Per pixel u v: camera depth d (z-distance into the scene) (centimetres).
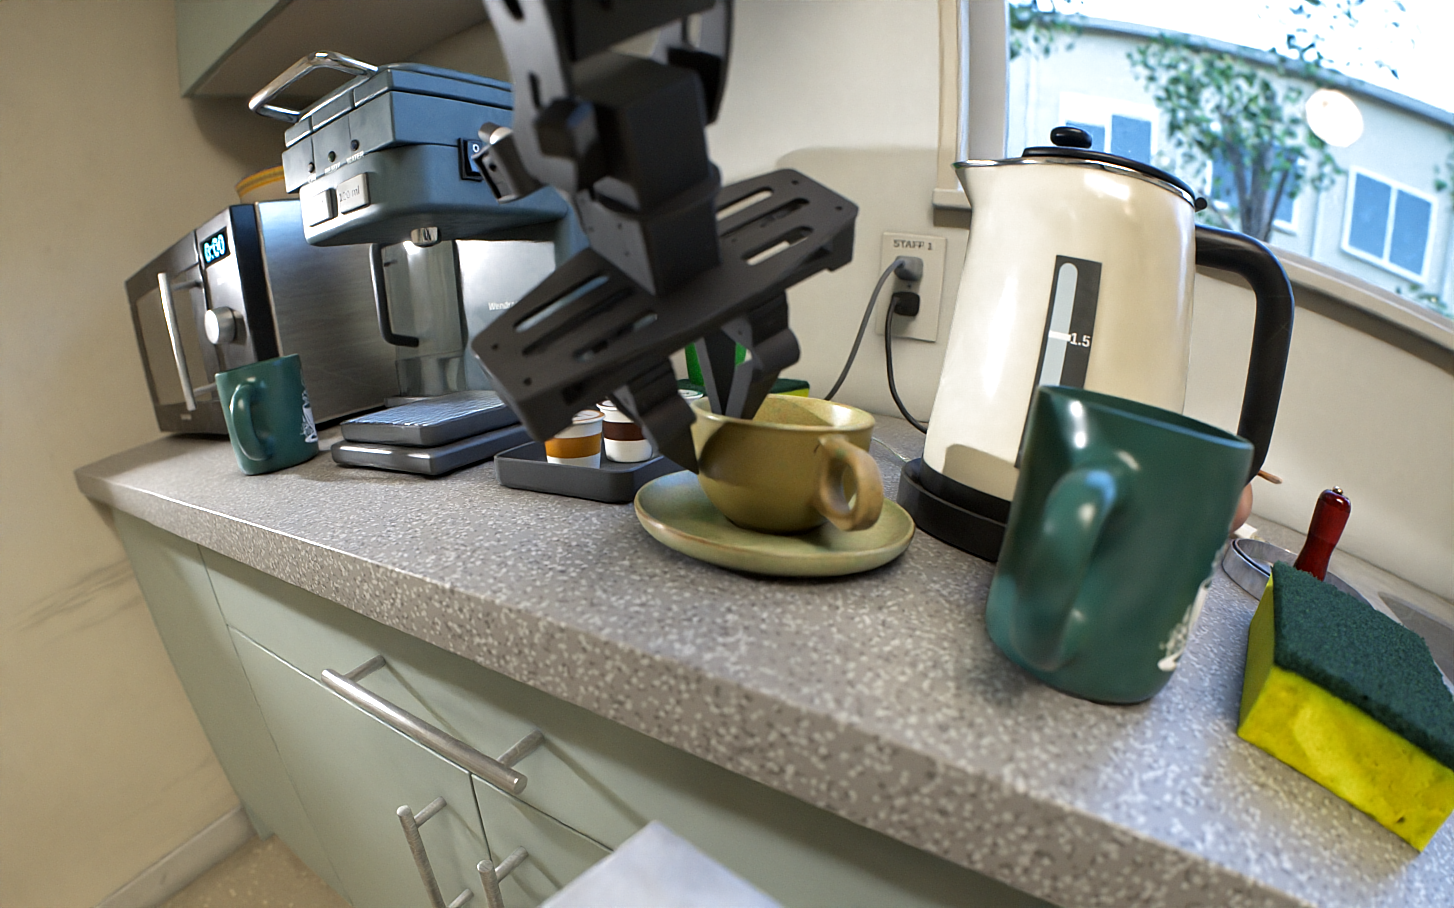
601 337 18.6
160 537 70.7
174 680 108.8
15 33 36.5
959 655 21.9
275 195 59.6
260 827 131.5
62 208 59.6
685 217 15.9
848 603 25.4
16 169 50.3
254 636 62.1
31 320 64.4
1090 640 17.6
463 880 57.9
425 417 45.5
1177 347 20.8
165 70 59.2
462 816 50.0
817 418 31.2
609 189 15.3
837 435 24.9
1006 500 28.0
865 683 20.6
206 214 79.4
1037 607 15.2
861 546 28.5
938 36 37.3
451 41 64.1
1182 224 17.6
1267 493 41.3
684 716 23.1
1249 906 12.3
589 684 25.5
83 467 78.6
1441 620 25.6
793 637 23.2
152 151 66.1
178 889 120.1
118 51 51.2
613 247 18.2
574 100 11.1
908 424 60.1
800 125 51.0
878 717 19.0
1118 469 14.3
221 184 78.6
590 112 11.2
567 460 38.5
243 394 44.0
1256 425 22.3
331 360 64.0
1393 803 11.8
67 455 78.2
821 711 19.4
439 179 32.6
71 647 89.3
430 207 33.3
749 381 23.3
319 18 50.0
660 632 23.8
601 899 16.4
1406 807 11.3
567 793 38.3
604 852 39.3
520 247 45.9
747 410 25.6
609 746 33.4
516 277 47.8
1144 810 14.8
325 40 56.9
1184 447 13.2
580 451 38.1
